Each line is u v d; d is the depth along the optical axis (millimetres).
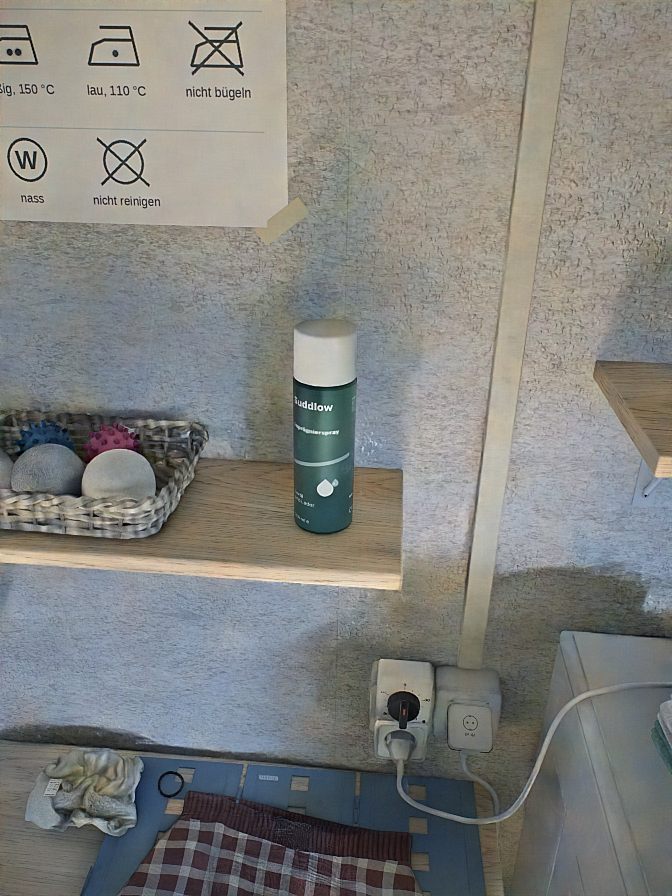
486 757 1036
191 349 807
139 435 830
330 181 716
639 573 880
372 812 985
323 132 697
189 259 763
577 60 652
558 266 732
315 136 700
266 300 775
